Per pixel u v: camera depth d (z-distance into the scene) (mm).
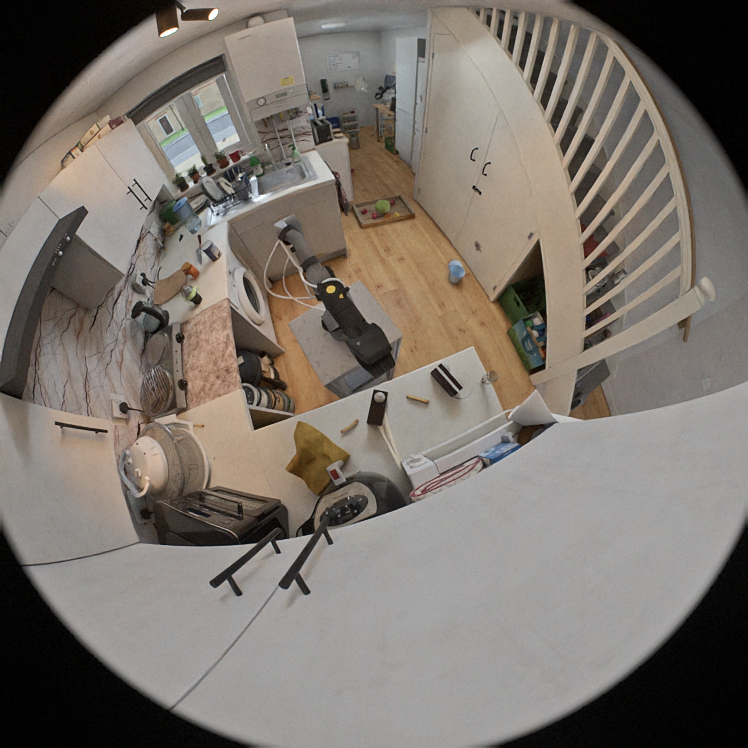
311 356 884
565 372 1290
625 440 151
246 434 815
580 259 879
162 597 99
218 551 286
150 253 1049
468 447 544
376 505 471
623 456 133
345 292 593
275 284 2085
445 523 231
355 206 2259
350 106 2744
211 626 78
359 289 961
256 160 1207
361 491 531
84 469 233
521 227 1213
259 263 1734
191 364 913
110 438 371
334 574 185
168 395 782
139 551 230
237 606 121
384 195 2419
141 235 940
